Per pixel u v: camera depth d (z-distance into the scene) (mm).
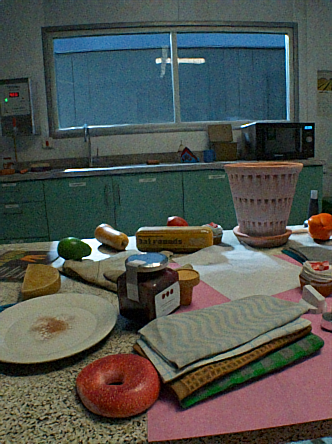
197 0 2581
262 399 313
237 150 2853
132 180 2280
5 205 2247
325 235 815
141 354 384
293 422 280
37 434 282
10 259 804
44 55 2581
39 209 2272
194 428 283
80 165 2781
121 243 843
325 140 2908
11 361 365
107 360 358
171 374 321
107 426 290
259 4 2620
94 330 453
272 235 821
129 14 2567
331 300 512
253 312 431
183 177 2301
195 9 2595
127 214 2326
